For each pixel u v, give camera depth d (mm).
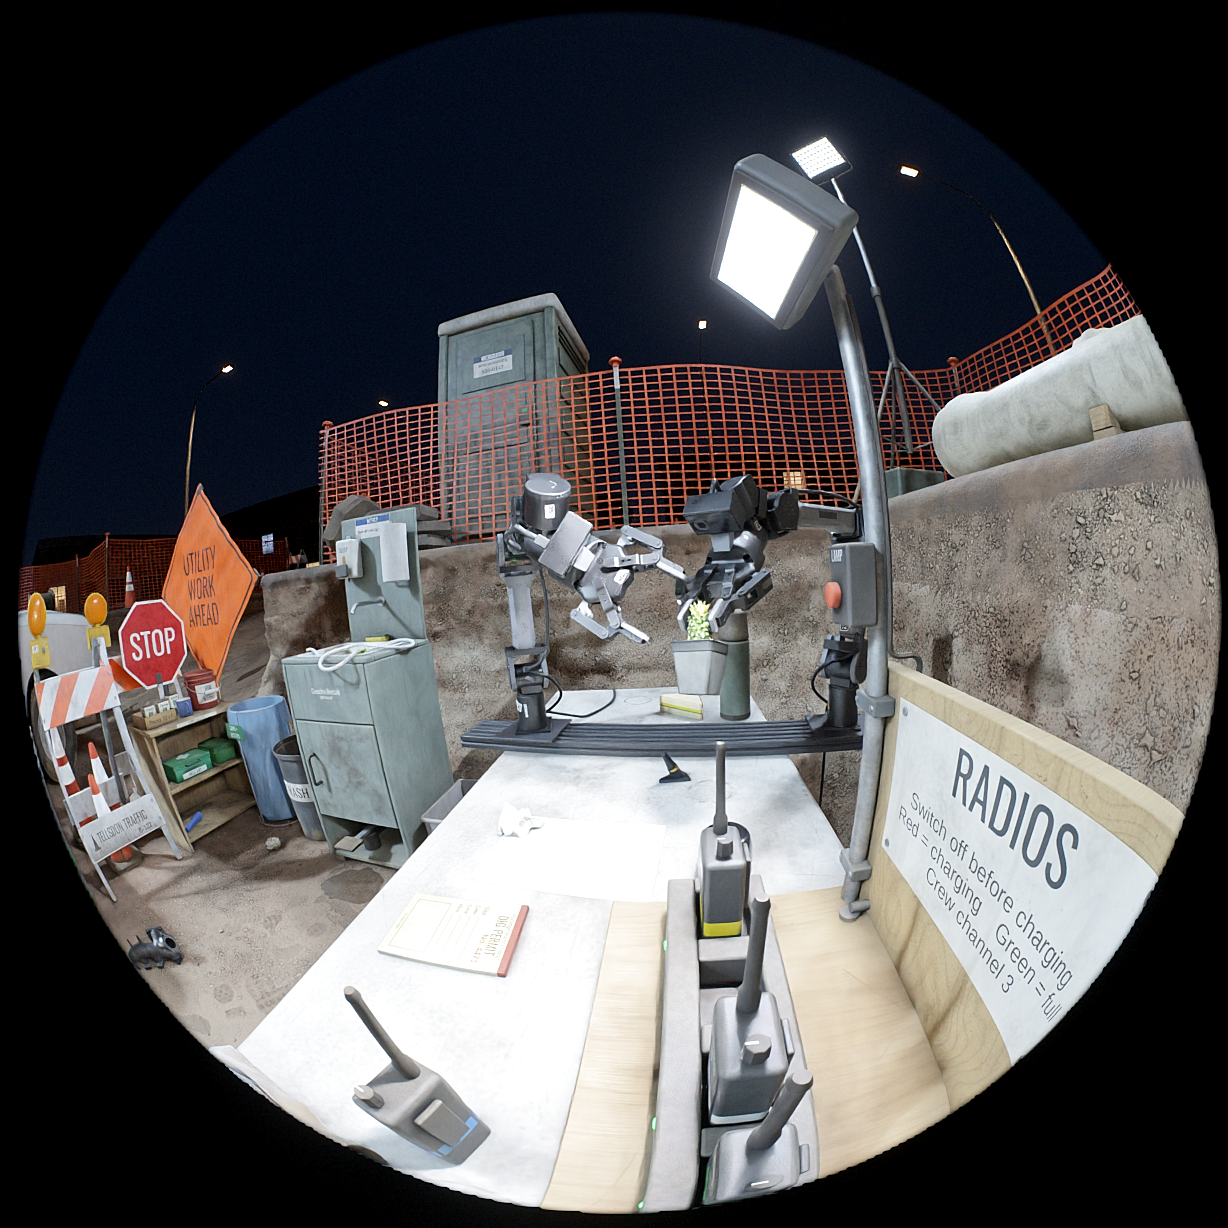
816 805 591
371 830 1508
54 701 639
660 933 362
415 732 1550
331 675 1330
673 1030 209
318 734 1368
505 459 2944
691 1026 210
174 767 1274
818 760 1573
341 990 266
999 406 967
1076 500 529
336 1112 111
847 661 764
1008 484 742
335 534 2439
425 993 288
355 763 1358
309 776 1404
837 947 302
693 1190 66
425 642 1690
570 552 459
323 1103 115
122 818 878
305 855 1439
